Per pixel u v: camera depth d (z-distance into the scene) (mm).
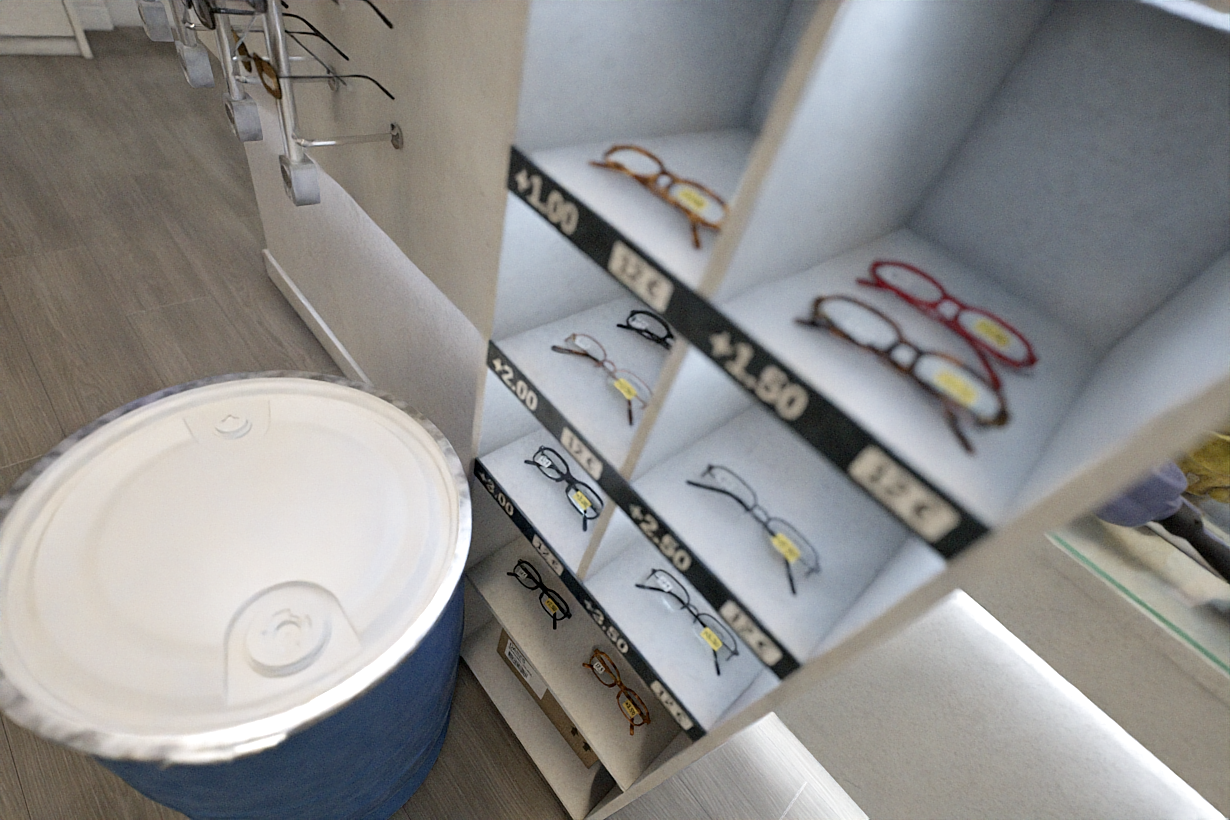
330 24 827
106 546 558
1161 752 667
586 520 708
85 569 545
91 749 451
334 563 602
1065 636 696
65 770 995
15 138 2103
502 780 1145
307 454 680
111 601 528
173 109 2500
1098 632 666
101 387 1509
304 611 556
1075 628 683
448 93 684
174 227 1994
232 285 1877
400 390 1476
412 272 1153
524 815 1115
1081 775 807
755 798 1238
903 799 1086
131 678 492
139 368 1576
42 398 1447
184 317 1736
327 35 846
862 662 1027
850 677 1064
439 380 1266
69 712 469
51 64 2499
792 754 1319
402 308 1261
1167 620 590
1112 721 747
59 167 2056
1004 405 332
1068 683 770
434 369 1262
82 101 2369
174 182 2162
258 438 687
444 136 725
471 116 669
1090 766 793
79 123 2262
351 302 1489
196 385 699
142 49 2793
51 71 2462
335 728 574
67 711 469
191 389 694
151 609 531
